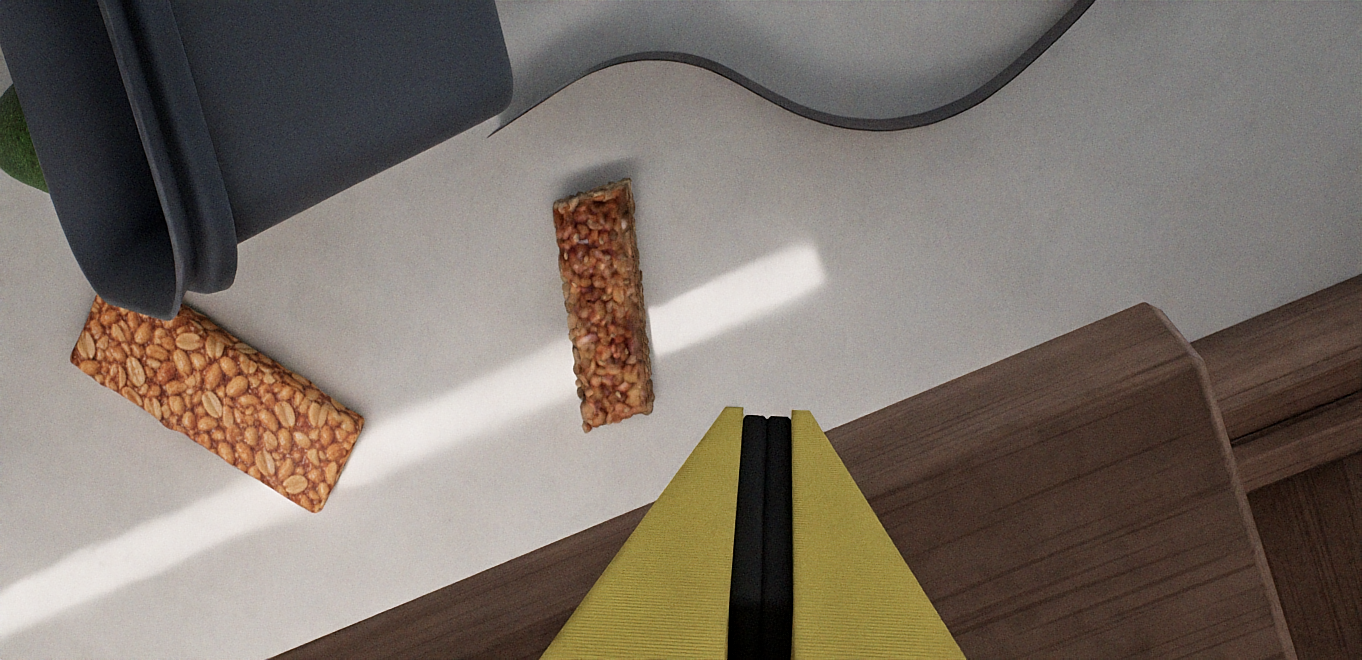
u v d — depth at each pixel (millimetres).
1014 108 571
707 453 112
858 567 93
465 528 631
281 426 609
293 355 616
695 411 611
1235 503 290
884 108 574
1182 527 292
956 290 590
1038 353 318
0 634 659
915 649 83
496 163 590
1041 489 292
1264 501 530
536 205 593
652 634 84
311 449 611
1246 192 573
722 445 113
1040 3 560
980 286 589
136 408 627
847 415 607
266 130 461
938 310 593
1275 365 538
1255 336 567
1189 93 565
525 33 576
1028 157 575
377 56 485
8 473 639
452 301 606
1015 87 569
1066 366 305
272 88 462
